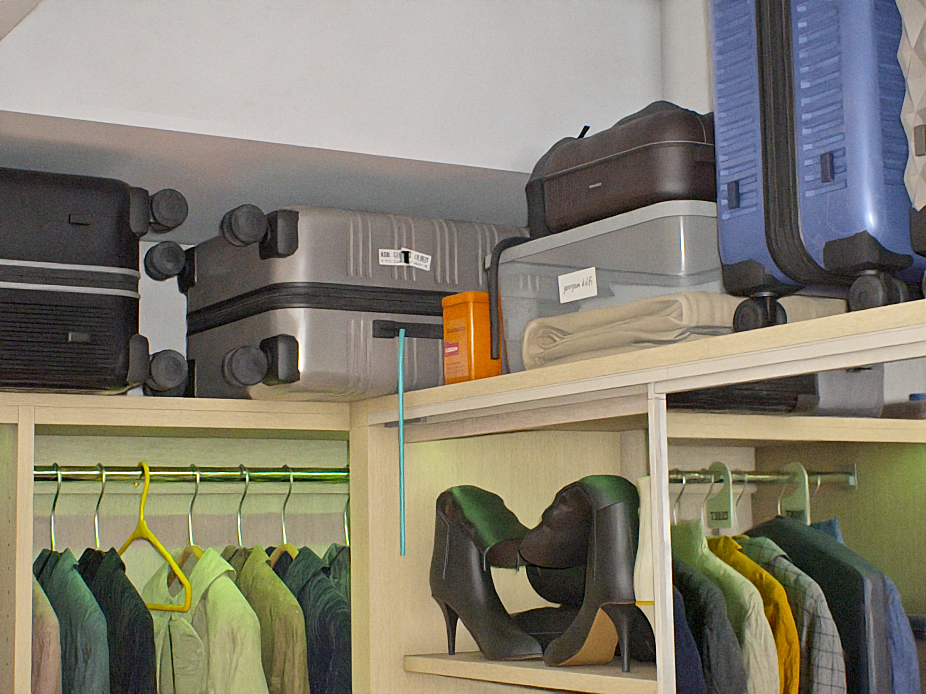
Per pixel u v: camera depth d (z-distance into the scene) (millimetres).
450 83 2415
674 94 2598
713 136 1942
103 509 2859
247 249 2381
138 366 2239
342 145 2309
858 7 1654
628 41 2600
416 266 2384
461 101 2422
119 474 2550
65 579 2403
